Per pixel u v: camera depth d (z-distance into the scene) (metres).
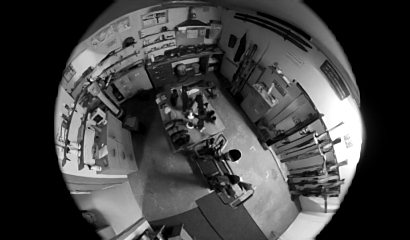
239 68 2.096
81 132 0.467
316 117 0.838
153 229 0.936
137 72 1.715
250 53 1.643
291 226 0.893
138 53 1.473
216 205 1.415
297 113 1.307
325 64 0.416
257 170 1.799
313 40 0.372
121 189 1.201
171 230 1.020
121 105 2.125
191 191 1.508
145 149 1.735
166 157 1.739
